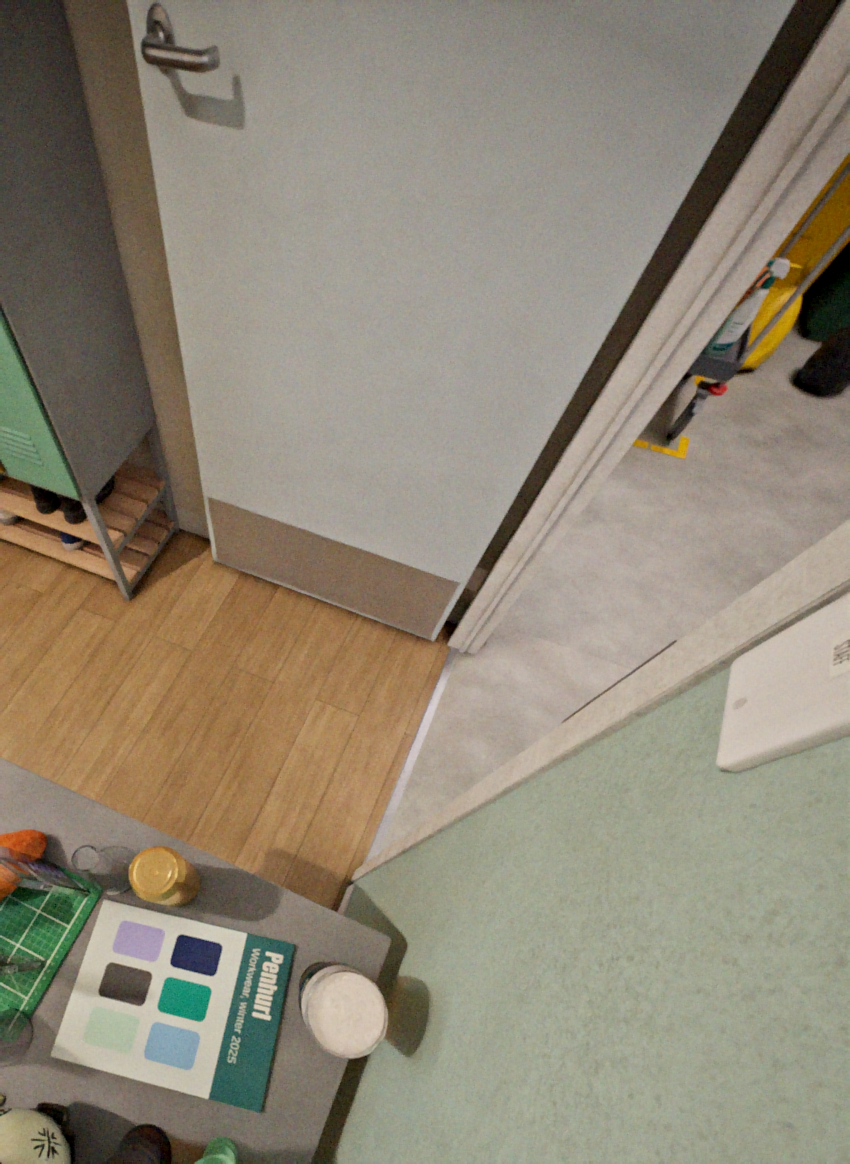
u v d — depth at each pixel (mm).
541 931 286
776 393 1934
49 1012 493
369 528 1250
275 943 508
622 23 521
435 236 727
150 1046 476
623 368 773
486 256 721
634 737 280
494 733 1418
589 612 1567
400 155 672
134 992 493
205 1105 463
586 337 751
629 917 220
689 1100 157
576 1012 227
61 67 776
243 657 1523
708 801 205
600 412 836
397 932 608
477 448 964
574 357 778
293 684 1486
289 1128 455
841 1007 128
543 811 354
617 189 617
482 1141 254
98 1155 450
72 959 511
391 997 515
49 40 746
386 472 1093
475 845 466
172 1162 447
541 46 553
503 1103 250
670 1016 177
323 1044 347
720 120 545
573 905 266
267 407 1082
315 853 1299
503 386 854
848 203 1725
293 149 712
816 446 1824
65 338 983
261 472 1244
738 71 516
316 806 1345
